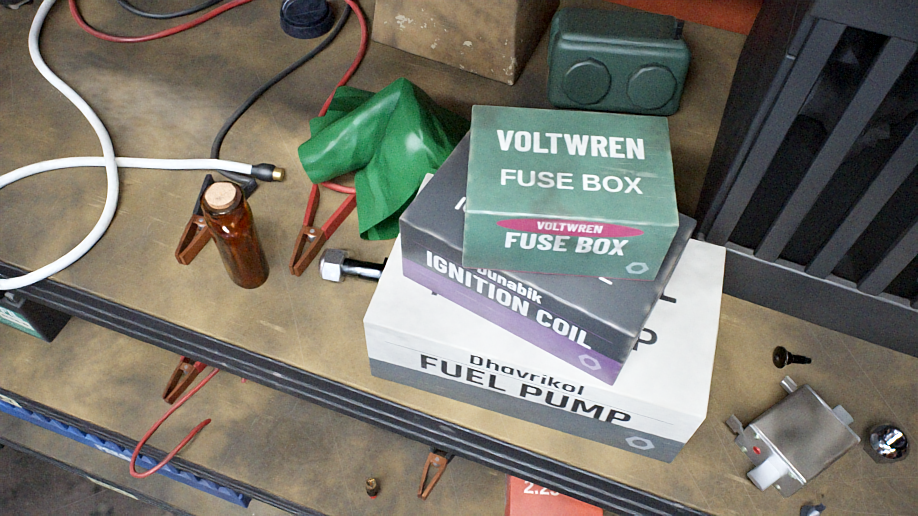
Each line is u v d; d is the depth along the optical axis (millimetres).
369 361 489
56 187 590
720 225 495
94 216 575
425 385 491
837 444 455
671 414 423
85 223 571
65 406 907
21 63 667
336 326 526
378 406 510
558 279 393
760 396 504
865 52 516
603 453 479
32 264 549
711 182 543
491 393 471
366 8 720
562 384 433
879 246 566
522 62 664
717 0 710
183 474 1163
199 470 886
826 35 366
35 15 703
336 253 534
